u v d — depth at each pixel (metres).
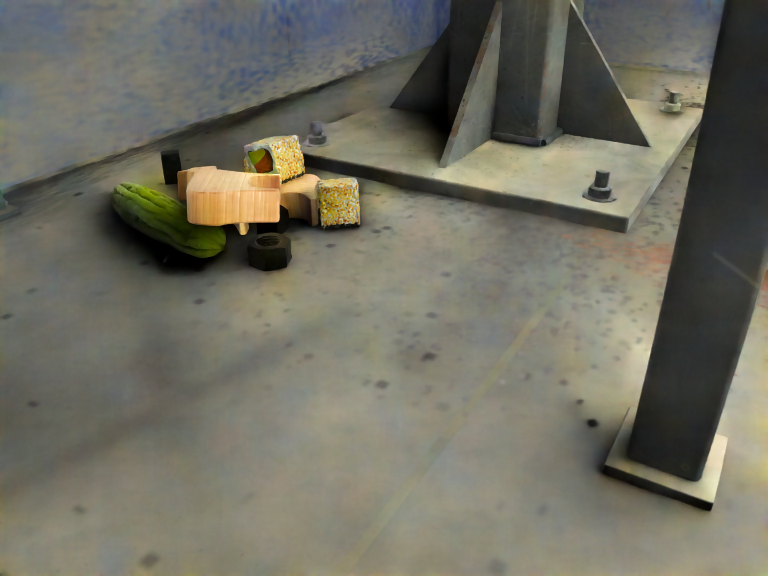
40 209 0.623
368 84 1.059
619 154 0.694
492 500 0.307
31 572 0.273
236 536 0.290
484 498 0.308
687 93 1.001
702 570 0.270
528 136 0.726
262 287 0.486
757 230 0.245
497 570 0.273
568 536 0.288
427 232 0.566
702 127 0.241
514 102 0.718
